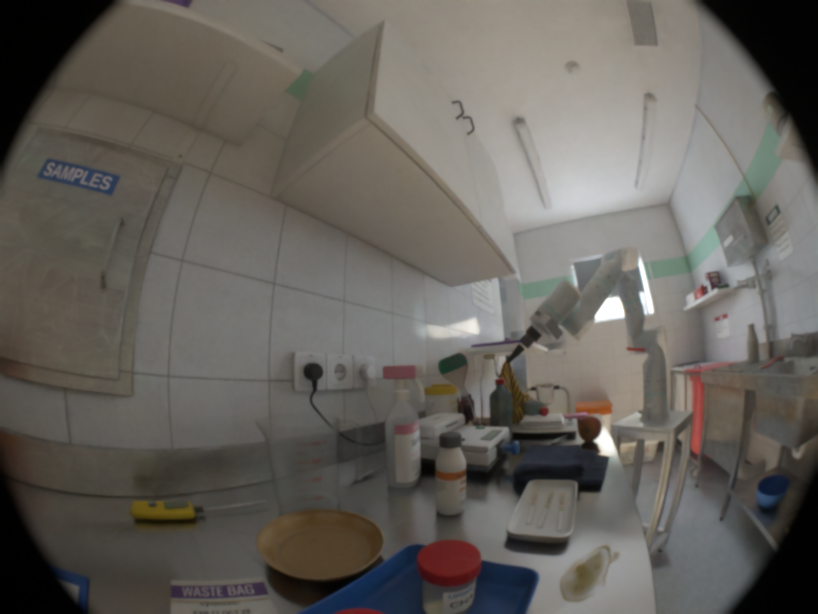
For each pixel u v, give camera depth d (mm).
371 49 400
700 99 517
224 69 227
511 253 990
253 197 468
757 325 673
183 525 187
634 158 1480
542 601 117
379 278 795
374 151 410
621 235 2321
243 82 273
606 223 2437
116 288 226
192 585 96
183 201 338
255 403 434
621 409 2127
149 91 184
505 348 1142
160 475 241
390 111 362
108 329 211
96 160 153
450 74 1117
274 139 508
